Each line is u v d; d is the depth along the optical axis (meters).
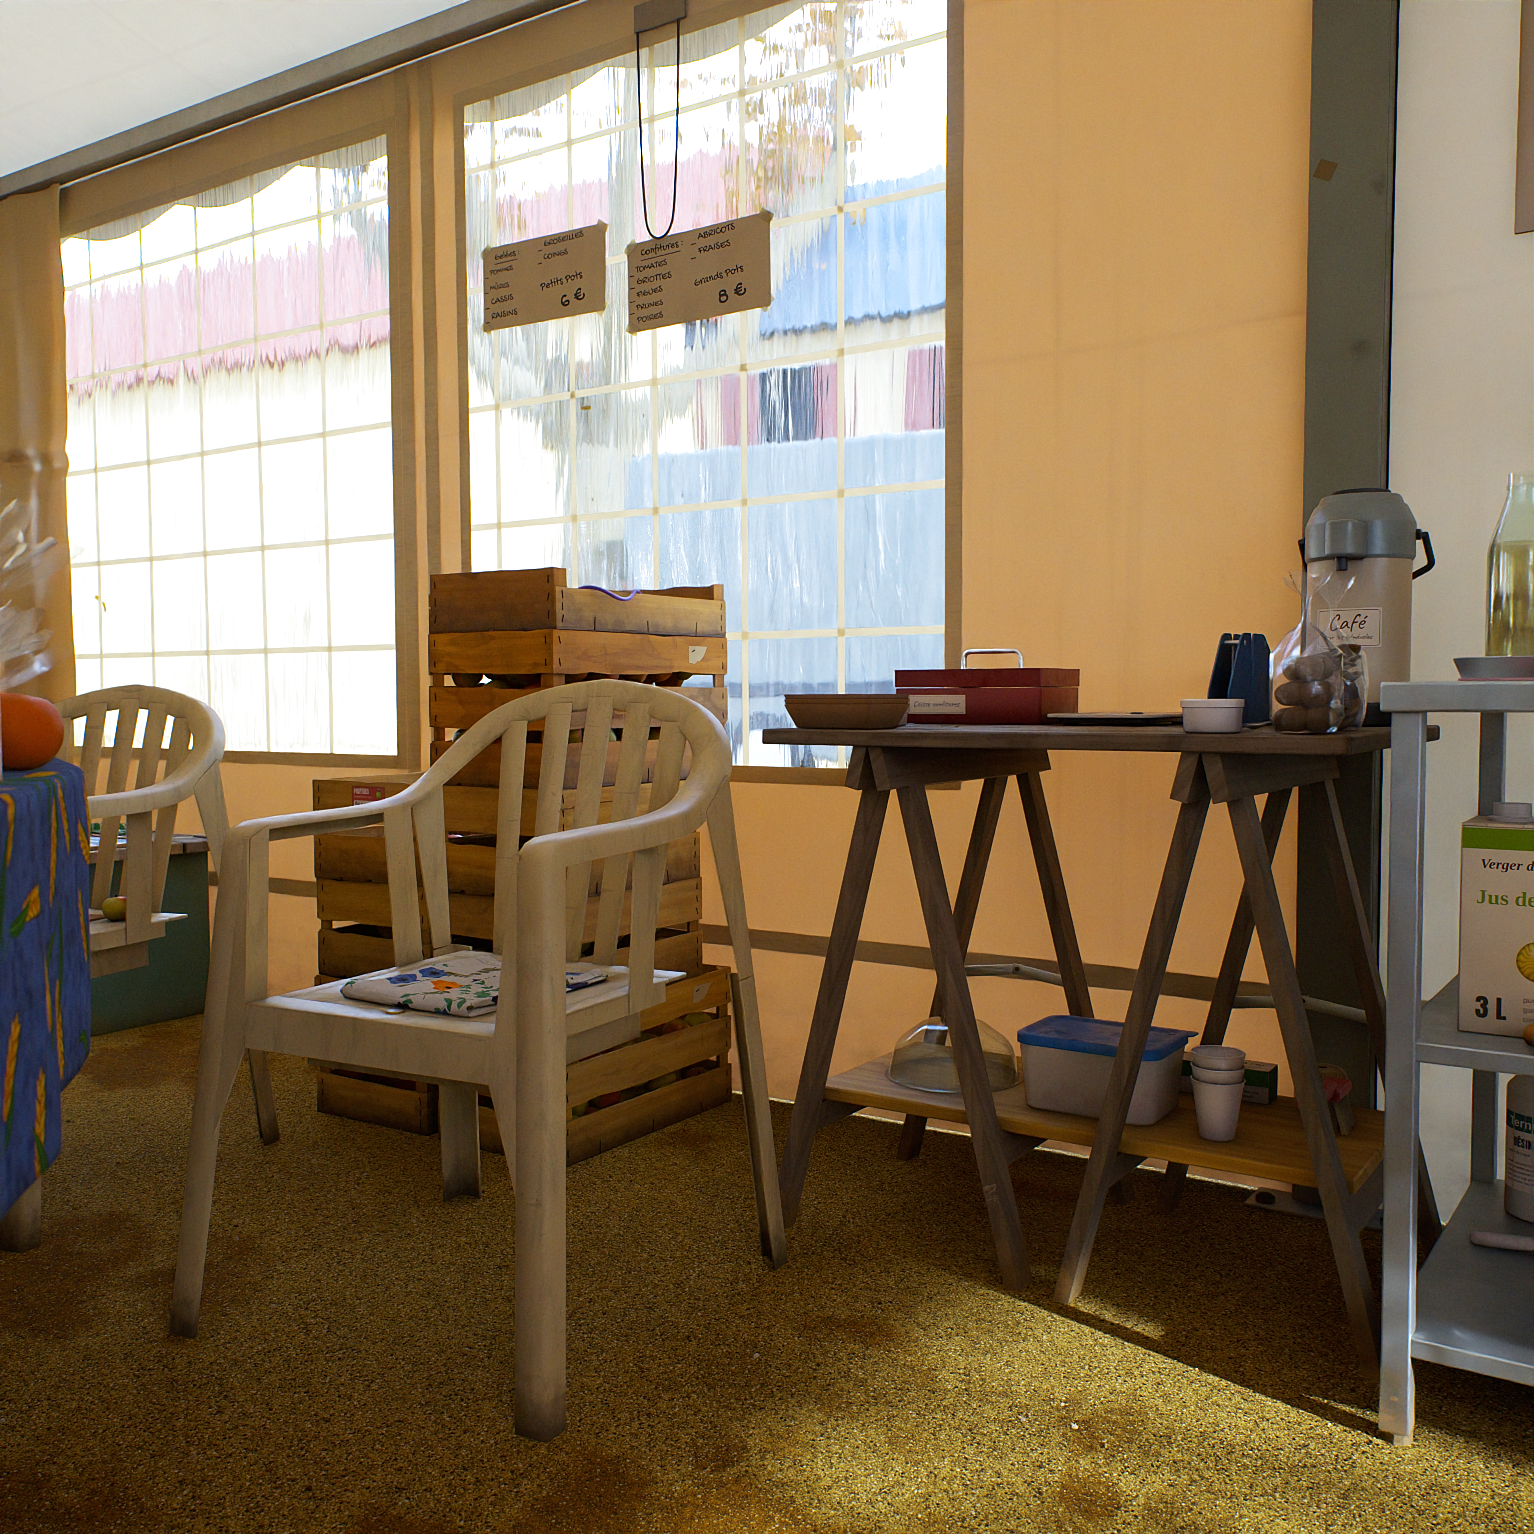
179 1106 2.888
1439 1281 1.710
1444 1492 1.482
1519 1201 1.904
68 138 3.994
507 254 3.195
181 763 2.624
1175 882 1.824
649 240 2.973
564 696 2.195
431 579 2.595
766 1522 1.431
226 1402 1.681
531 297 3.161
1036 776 2.386
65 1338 1.851
